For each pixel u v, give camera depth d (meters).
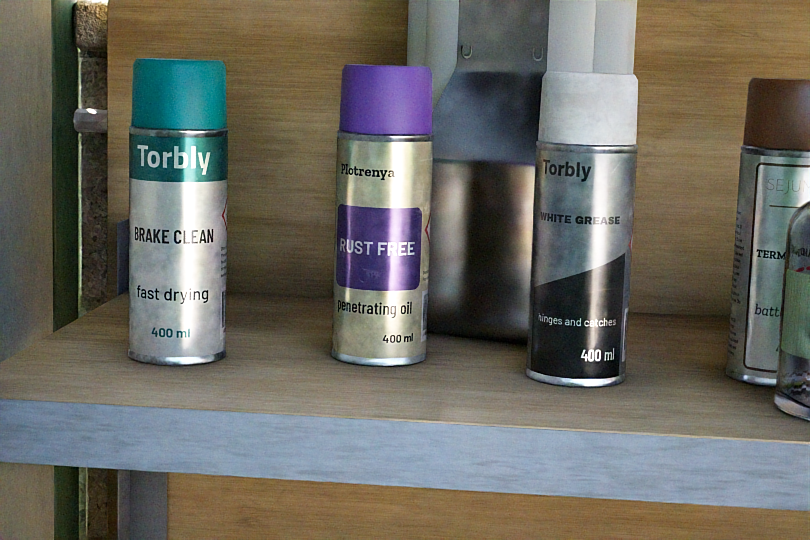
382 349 0.988
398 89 0.965
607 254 0.937
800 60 1.188
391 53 1.221
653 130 1.209
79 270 1.322
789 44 1.187
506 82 1.085
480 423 0.851
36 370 0.949
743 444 0.836
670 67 1.200
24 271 1.189
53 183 1.246
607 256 0.937
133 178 0.969
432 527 1.278
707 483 0.841
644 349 1.076
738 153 1.204
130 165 0.973
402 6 1.214
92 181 1.306
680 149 1.209
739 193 0.976
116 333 1.073
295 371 0.969
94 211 1.310
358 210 0.978
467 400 0.905
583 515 1.263
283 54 1.230
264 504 1.291
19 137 1.164
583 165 0.926
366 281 0.982
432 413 0.871
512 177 1.057
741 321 0.975
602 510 1.260
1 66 1.119
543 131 0.945
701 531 1.254
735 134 1.202
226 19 1.231
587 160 0.925
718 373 1.003
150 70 0.950
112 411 0.871
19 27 1.153
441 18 1.113
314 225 1.249
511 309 1.070
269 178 1.247
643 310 1.231
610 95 0.922
